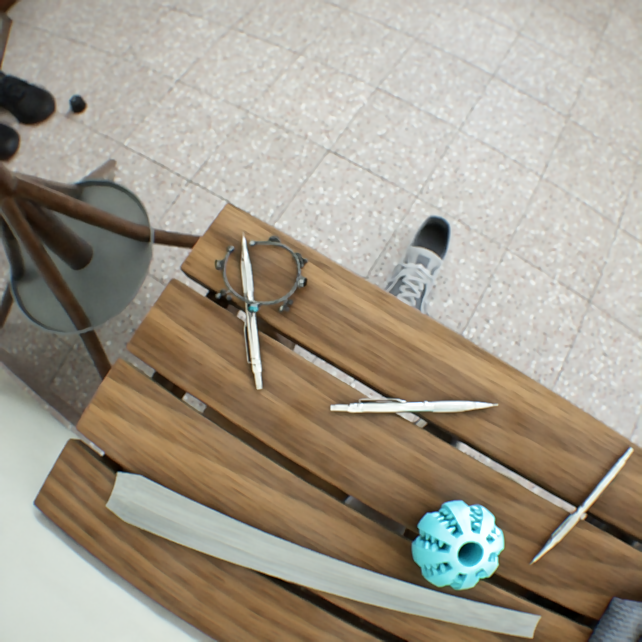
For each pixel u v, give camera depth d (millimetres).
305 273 439
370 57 1047
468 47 1065
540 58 1067
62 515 381
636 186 983
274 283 436
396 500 393
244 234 447
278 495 392
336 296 434
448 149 987
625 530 386
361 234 935
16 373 768
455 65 1048
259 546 380
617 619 341
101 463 396
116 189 741
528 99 1030
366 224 940
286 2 1094
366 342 425
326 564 376
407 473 398
